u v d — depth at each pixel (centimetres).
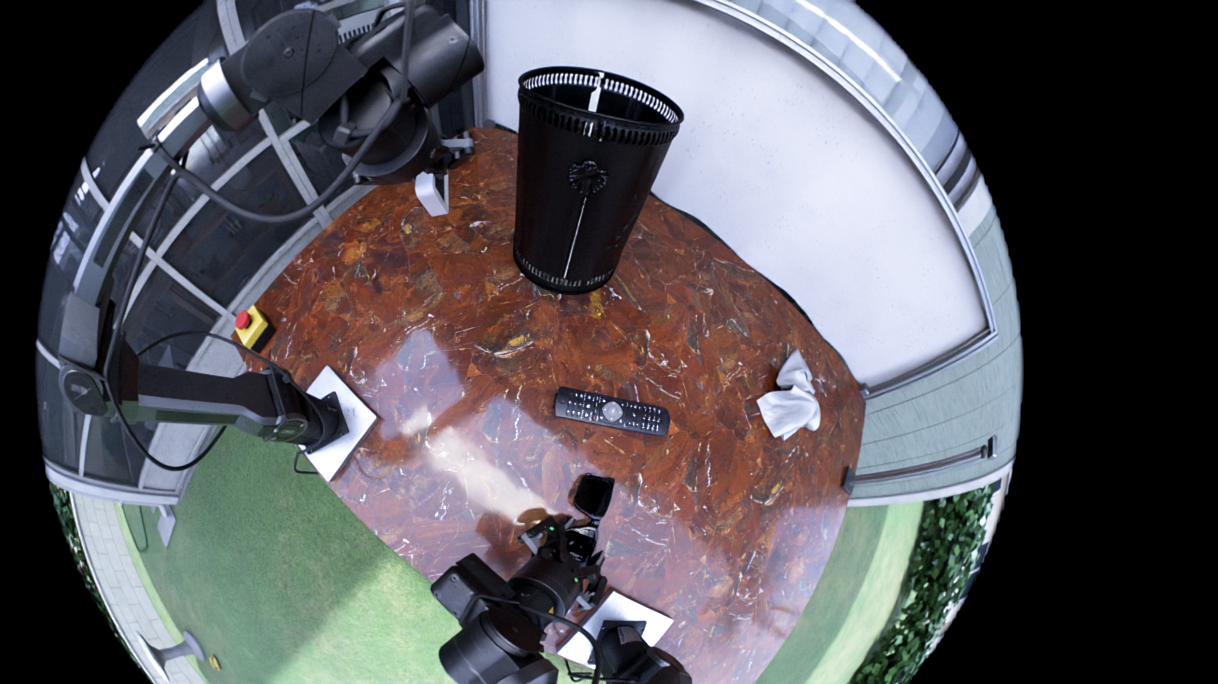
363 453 43.6
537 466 44.8
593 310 53.7
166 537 84.3
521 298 53.7
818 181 32.7
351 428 42.9
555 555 32.5
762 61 21.4
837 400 51.3
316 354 48.3
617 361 50.8
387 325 50.8
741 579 38.4
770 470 45.5
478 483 43.5
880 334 40.7
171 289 66.1
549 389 48.7
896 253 26.4
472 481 43.5
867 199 25.7
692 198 60.6
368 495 41.5
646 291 55.9
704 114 40.2
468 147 23.7
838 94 15.3
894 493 59.3
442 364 49.1
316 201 12.1
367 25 50.8
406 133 15.7
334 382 45.1
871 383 50.6
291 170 91.1
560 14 33.4
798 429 48.4
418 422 45.9
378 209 60.3
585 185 30.8
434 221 59.1
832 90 15.6
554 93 31.8
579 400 46.3
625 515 42.8
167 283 65.5
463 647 14.6
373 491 41.8
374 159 16.2
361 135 11.8
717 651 33.0
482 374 48.9
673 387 49.9
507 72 55.0
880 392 45.4
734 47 22.9
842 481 44.3
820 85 16.9
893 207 21.1
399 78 10.8
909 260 23.9
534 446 45.7
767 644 32.0
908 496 49.9
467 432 45.9
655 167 29.5
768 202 46.1
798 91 21.6
